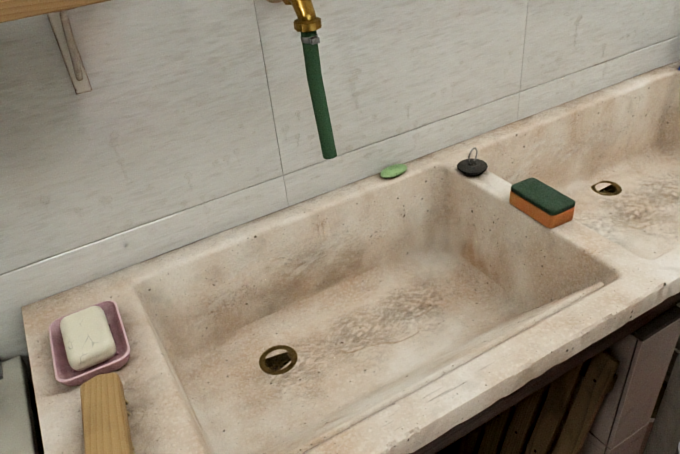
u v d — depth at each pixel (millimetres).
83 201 804
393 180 1025
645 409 1134
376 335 973
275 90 872
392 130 1023
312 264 1006
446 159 1068
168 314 903
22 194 758
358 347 955
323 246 1002
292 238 963
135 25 732
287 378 914
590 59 1202
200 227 918
